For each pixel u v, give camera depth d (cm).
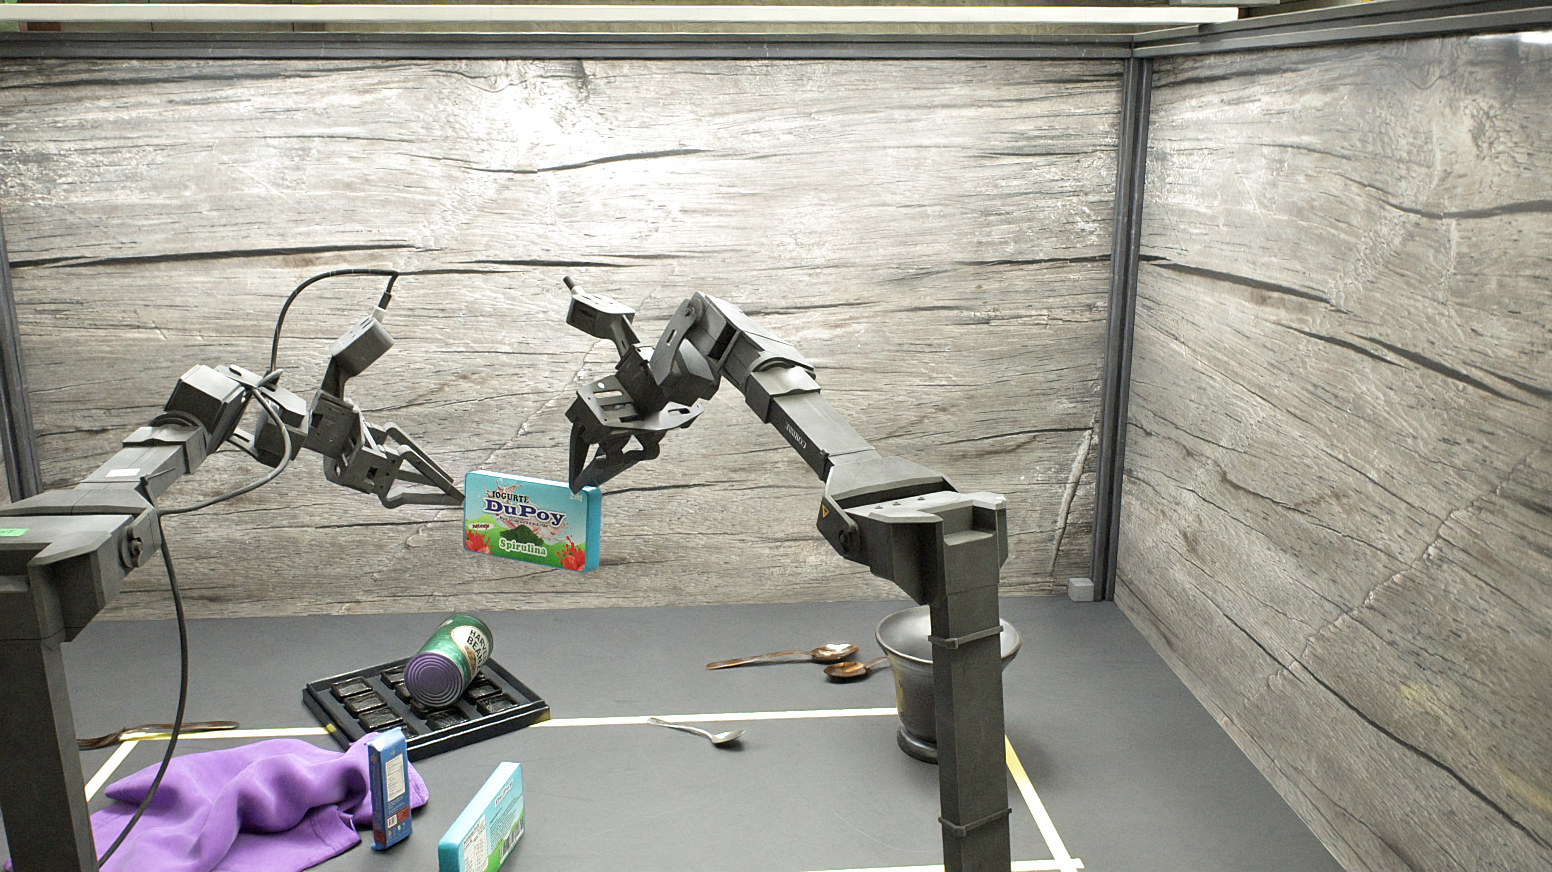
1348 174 118.4
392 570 179.8
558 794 134.3
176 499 175.2
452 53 160.1
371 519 177.7
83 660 166.3
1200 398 153.1
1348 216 118.6
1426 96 105.9
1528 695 94.4
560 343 173.3
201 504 89.8
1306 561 127.8
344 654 168.0
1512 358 95.6
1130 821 129.2
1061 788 135.4
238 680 160.6
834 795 134.1
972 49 164.2
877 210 171.6
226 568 178.1
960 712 81.5
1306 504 127.6
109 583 75.6
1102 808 131.6
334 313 170.2
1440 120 104.0
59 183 163.7
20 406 167.8
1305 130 126.4
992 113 169.3
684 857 123.2
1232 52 142.6
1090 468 183.0
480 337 172.3
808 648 169.7
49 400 170.6
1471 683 101.3
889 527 80.2
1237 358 142.7
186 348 170.0
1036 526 184.7
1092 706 153.5
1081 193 172.8
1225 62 144.5
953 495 87.7
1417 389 108.0
